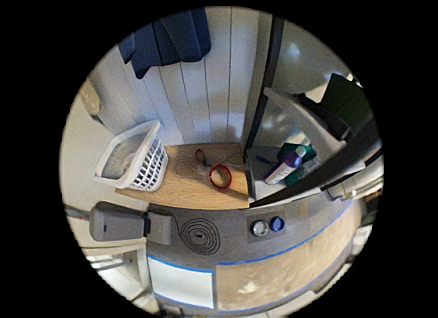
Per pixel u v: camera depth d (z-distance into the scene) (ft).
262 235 1.935
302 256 1.349
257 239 2.004
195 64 0.550
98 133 0.662
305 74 0.433
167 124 1.289
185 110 1.114
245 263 1.623
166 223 2.087
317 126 0.294
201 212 2.475
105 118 0.667
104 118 0.652
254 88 0.856
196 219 2.362
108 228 0.528
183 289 0.957
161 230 1.906
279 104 0.561
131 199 1.775
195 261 1.664
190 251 1.833
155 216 2.084
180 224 2.253
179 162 1.571
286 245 1.757
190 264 1.590
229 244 1.986
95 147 0.647
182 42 0.209
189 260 1.665
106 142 0.949
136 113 0.929
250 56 0.454
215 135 1.611
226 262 1.675
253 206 1.319
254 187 1.342
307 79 0.482
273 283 1.001
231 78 0.735
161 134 1.466
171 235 2.042
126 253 1.212
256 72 0.649
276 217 2.220
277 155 1.597
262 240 1.970
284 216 2.277
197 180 1.398
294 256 1.450
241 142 1.841
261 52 0.393
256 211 2.460
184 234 2.103
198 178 1.415
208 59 0.511
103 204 0.783
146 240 1.793
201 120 1.305
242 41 0.295
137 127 1.042
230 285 1.180
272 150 1.711
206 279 1.312
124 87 0.460
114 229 0.654
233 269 1.532
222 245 1.973
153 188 1.169
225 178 1.414
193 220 2.343
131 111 0.857
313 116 0.377
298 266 1.153
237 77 0.719
